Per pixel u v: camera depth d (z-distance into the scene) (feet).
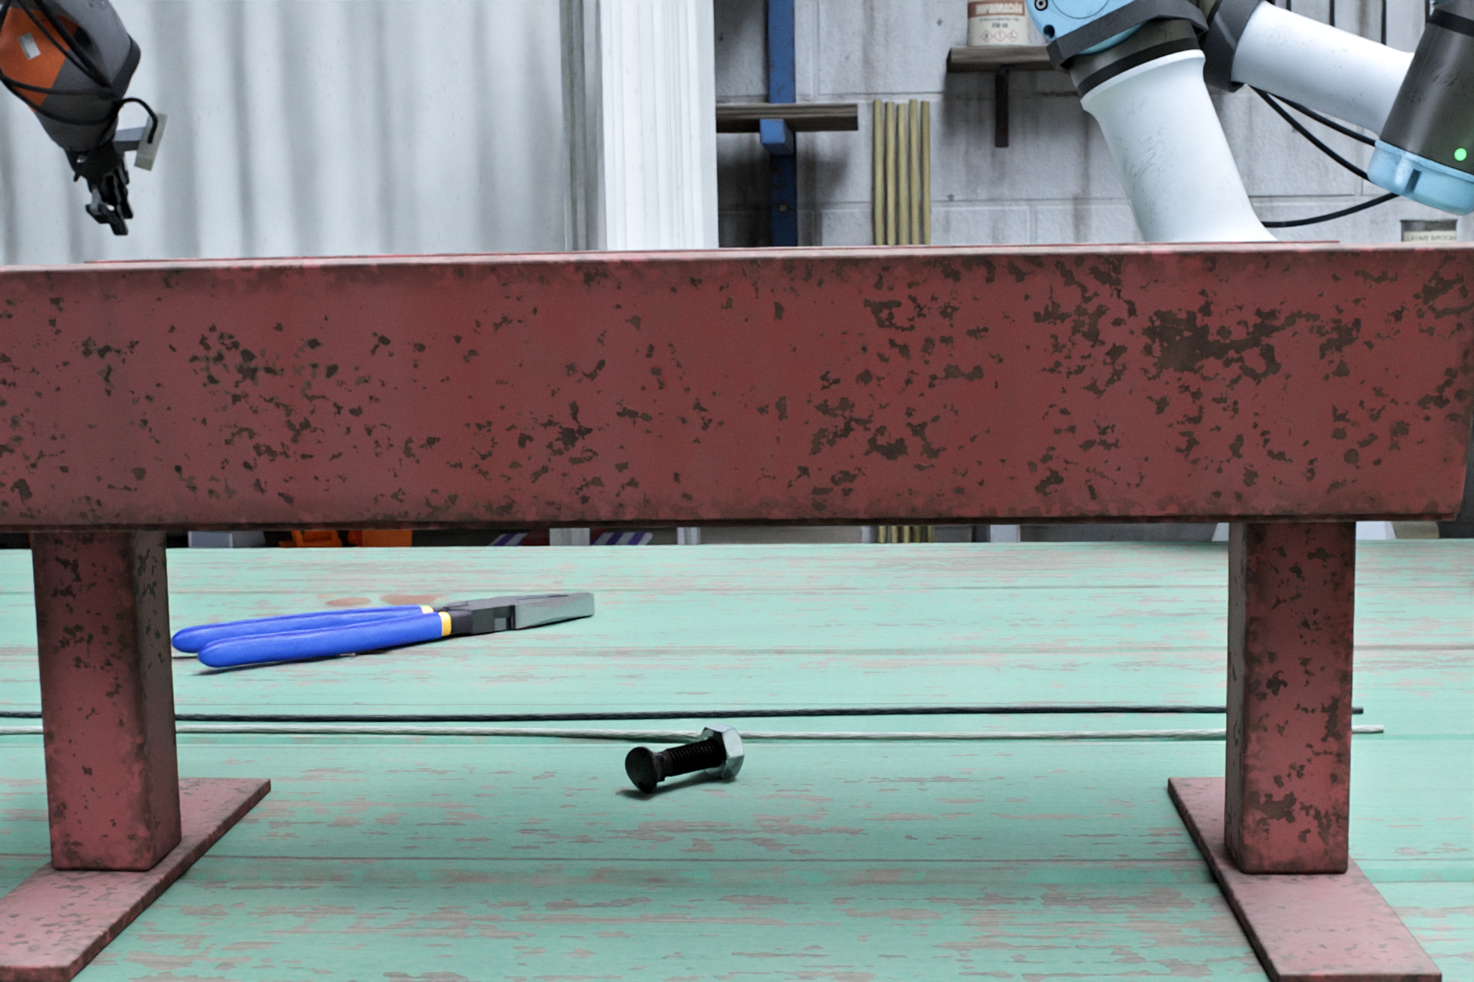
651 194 7.074
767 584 3.524
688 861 1.965
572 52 6.116
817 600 3.361
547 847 2.018
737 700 2.646
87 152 8.874
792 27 12.098
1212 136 3.764
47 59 8.384
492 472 1.672
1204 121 3.762
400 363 1.635
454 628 3.077
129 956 1.720
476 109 10.492
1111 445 1.634
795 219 12.235
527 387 1.639
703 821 2.099
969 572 3.612
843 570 3.657
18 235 10.647
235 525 1.717
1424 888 1.839
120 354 1.644
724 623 3.175
